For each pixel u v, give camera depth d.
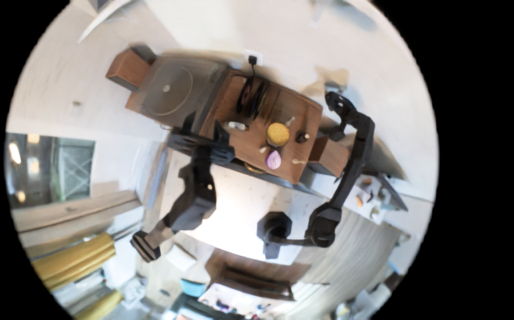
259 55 0.422
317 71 0.342
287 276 1.182
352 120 0.224
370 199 0.605
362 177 0.424
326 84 0.373
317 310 0.927
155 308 1.761
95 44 0.318
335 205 0.250
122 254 1.180
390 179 0.485
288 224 0.610
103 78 0.526
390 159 0.358
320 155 0.537
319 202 0.582
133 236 0.299
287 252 0.611
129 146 1.292
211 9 0.250
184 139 0.252
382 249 0.699
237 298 0.890
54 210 0.435
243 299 0.876
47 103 0.208
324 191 0.757
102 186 1.058
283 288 1.055
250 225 0.662
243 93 0.460
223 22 0.307
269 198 0.643
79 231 0.603
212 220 0.706
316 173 0.775
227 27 0.329
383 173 0.539
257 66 0.514
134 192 1.630
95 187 0.953
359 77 0.216
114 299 0.775
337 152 0.505
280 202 0.631
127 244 1.270
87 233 0.702
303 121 0.537
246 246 0.664
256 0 0.172
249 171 1.168
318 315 0.874
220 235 0.696
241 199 0.673
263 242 0.636
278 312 0.777
